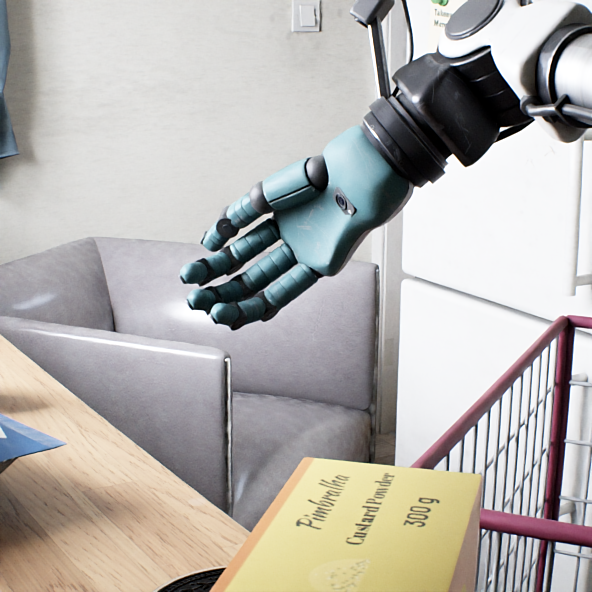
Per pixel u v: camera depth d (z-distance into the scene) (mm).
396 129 706
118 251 2407
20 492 683
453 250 1997
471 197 1937
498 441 939
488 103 711
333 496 341
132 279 2338
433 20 1962
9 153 2551
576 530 655
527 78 639
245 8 2897
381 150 714
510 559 1948
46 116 2677
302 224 772
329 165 740
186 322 2261
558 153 1740
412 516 327
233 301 780
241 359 2240
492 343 1933
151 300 2298
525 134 1800
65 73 2679
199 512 662
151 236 2893
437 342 2067
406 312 2139
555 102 636
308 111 3062
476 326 1966
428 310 2079
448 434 812
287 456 1987
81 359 1730
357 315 2223
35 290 2153
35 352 1764
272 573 292
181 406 1674
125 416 1715
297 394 2261
